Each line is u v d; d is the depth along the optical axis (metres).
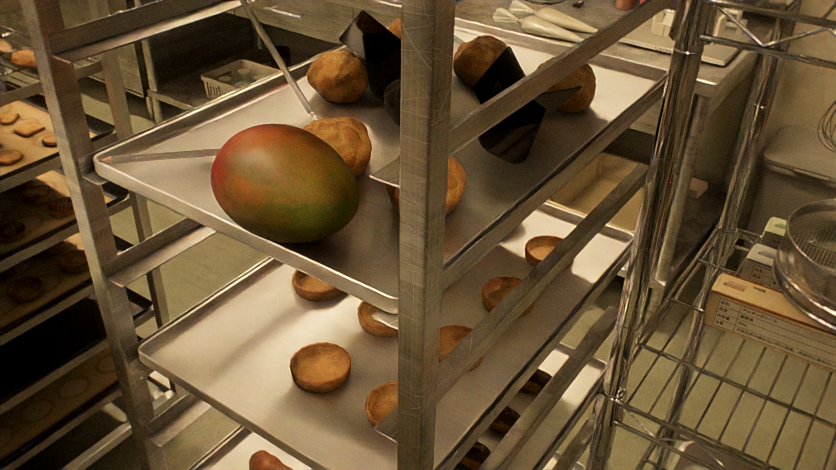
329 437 0.849
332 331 0.992
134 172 0.801
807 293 0.924
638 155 3.033
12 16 3.936
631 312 0.814
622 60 1.050
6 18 3.978
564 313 1.032
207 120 0.901
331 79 0.920
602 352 2.401
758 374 2.335
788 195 2.428
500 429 1.186
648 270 0.785
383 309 0.628
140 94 3.556
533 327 1.007
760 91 1.051
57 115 0.764
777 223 1.097
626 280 0.803
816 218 1.036
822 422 0.866
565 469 1.306
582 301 1.038
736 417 2.190
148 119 3.668
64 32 0.730
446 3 0.464
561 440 1.177
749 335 0.963
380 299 0.623
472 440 0.843
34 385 1.666
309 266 0.658
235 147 0.656
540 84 0.677
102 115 3.693
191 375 0.922
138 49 3.439
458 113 0.934
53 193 1.740
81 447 2.052
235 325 0.998
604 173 2.893
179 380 0.900
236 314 1.016
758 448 2.099
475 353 0.764
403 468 0.691
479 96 0.891
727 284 0.977
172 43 3.579
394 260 0.683
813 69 2.534
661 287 2.370
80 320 1.865
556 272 0.887
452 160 0.734
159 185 0.780
